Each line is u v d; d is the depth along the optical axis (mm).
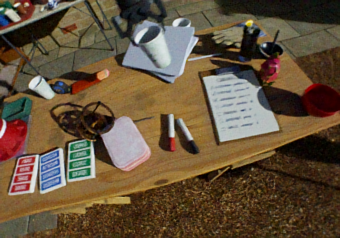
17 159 667
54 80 877
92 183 567
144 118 662
